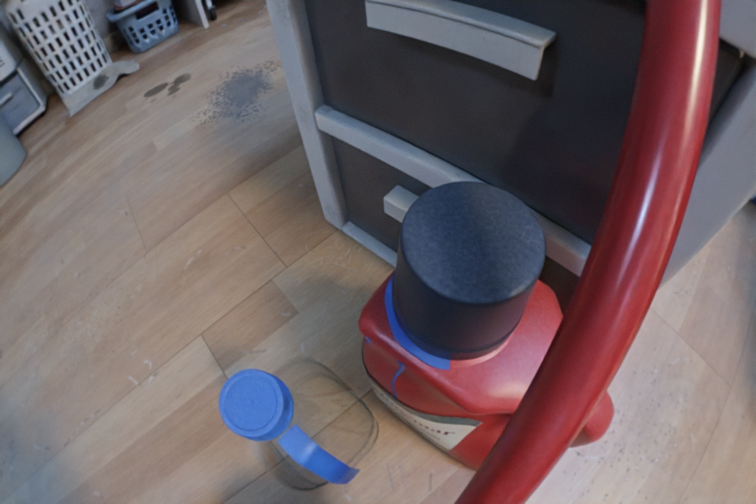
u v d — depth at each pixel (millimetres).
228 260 482
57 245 534
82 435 340
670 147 60
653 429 309
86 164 670
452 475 319
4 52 657
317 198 531
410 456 334
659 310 390
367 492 315
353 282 451
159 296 456
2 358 400
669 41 56
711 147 109
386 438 347
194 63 880
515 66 152
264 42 891
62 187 637
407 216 151
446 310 138
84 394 373
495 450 97
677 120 58
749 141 92
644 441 304
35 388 373
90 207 580
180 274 474
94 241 527
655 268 67
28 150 796
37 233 562
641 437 308
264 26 975
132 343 417
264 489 318
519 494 89
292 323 426
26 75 803
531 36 136
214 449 342
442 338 159
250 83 751
